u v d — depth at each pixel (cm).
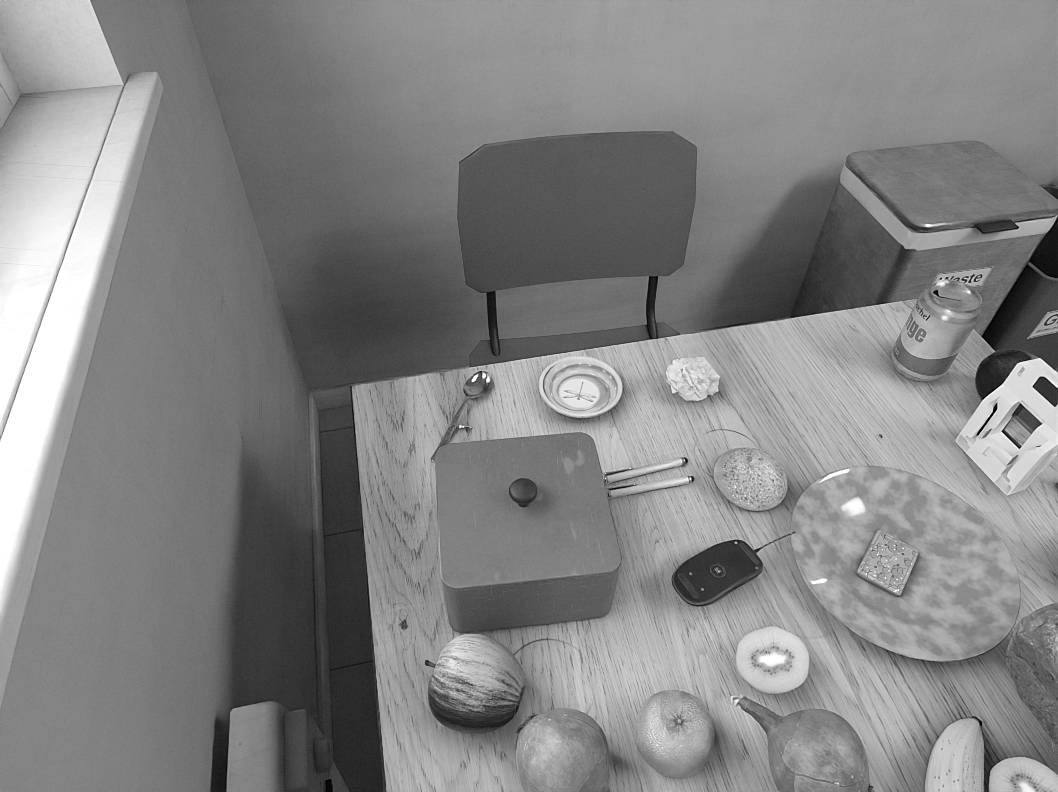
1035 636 56.9
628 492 74.5
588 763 51.4
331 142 133.3
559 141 111.5
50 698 44.3
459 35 124.8
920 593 67.2
